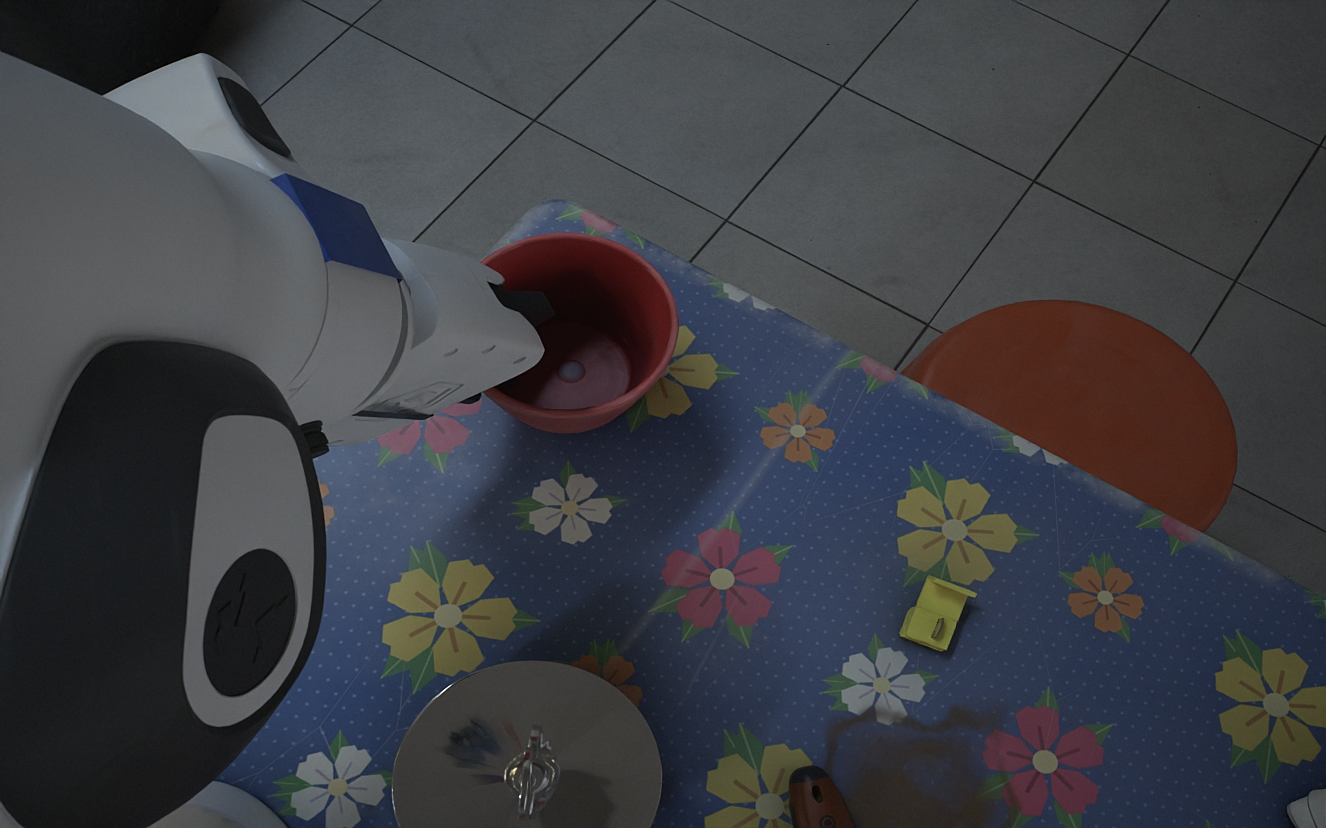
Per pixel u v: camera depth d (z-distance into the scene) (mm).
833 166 1508
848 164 1511
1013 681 531
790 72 1562
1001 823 507
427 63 1523
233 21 1526
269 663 208
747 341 589
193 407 187
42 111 176
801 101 1544
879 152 1522
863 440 572
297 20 1534
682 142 1505
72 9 1204
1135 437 910
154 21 1371
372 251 292
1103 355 936
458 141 1480
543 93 1518
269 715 211
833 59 1576
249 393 207
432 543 536
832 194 1491
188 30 1459
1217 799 518
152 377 184
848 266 1451
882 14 1612
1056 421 911
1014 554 555
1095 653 539
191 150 257
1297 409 1420
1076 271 1473
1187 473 900
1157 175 1541
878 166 1513
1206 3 1665
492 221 1438
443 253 359
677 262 603
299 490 218
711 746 510
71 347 178
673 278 599
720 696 519
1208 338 1450
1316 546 1352
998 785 513
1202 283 1481
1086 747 522
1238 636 548
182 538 178
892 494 562
